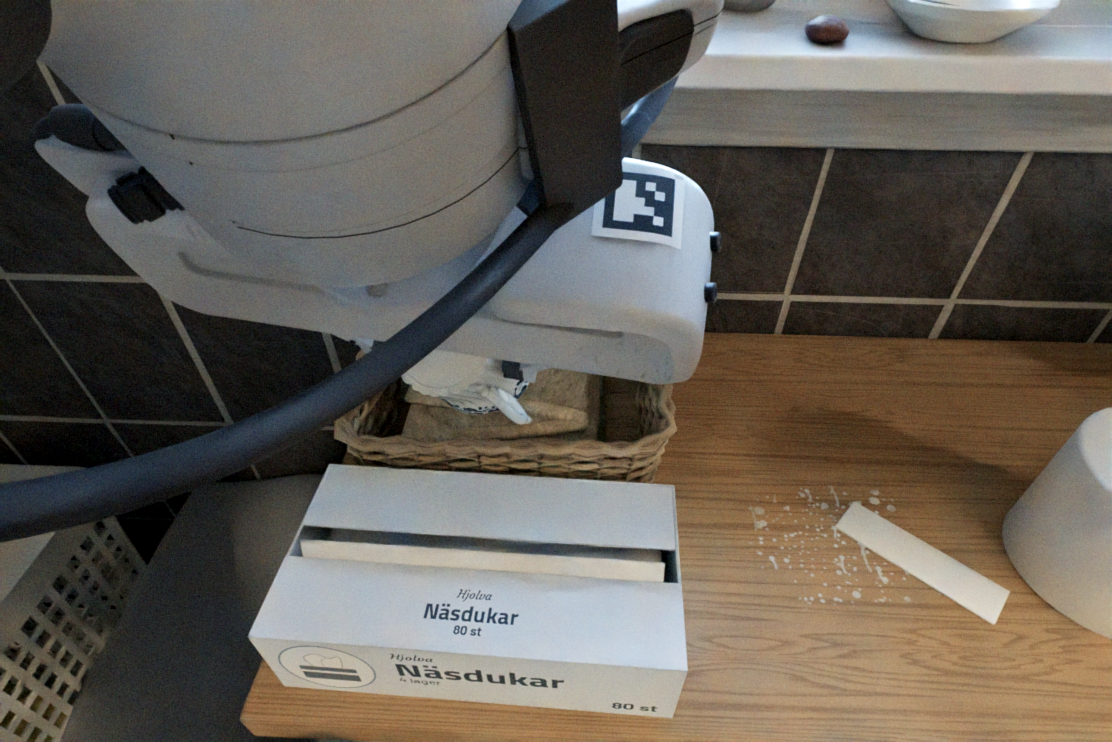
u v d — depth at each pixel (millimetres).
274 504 763
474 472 419
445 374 266
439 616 327
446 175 113
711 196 521
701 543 433
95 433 764
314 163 98
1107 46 376
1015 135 467
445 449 396
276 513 755
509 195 136
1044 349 594
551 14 101
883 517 449
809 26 377
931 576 411
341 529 391
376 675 340
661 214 175
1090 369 572
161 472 79
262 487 785
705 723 346
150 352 668
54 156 177
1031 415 527
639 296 167
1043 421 522
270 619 325
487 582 341
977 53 364
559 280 168
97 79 86
